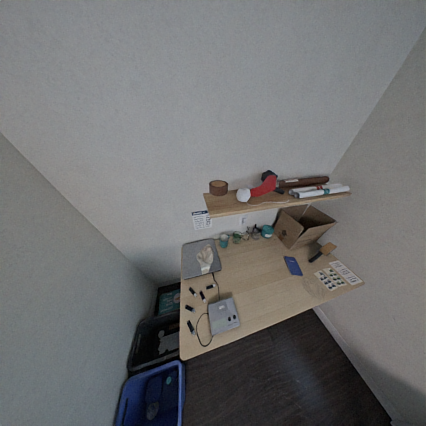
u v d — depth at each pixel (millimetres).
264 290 678
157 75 359
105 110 377
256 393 775
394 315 641
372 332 744
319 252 834
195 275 707
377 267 687
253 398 759
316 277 738
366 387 782
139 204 623
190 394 771
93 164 460
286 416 704
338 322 947
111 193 549
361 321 795
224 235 931
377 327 717
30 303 356
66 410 390
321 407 727
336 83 495
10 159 359
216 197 635
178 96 401
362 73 494
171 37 320
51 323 397
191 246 886
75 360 446
